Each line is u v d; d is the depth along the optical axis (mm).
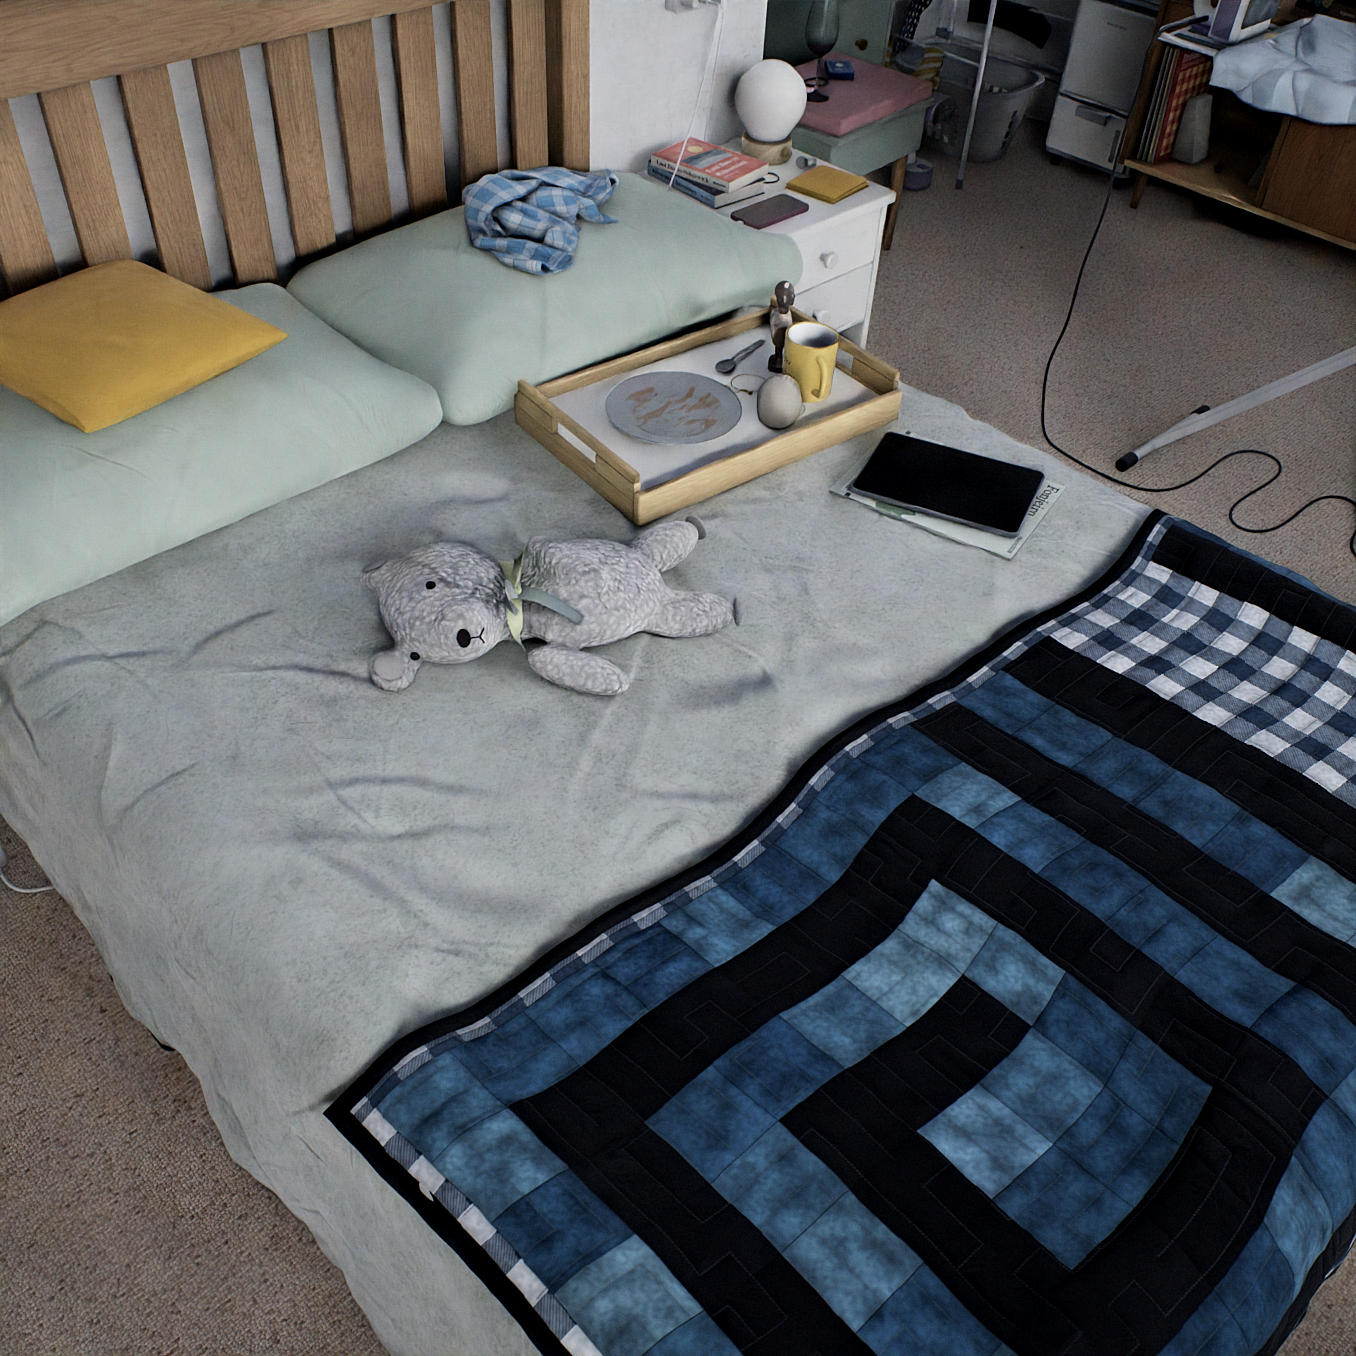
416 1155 1160
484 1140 1149
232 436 1756
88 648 1608
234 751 1494
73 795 1504
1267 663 1665
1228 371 3351
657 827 1444
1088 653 1667
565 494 1899
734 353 2140
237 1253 1650
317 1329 1588
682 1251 1089
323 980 1280
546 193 2097
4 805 1772
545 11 2346
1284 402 3250
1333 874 1416
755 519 1863
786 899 1365
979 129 4179
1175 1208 1128
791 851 1413
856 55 3765
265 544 1781
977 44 4629
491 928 1336
